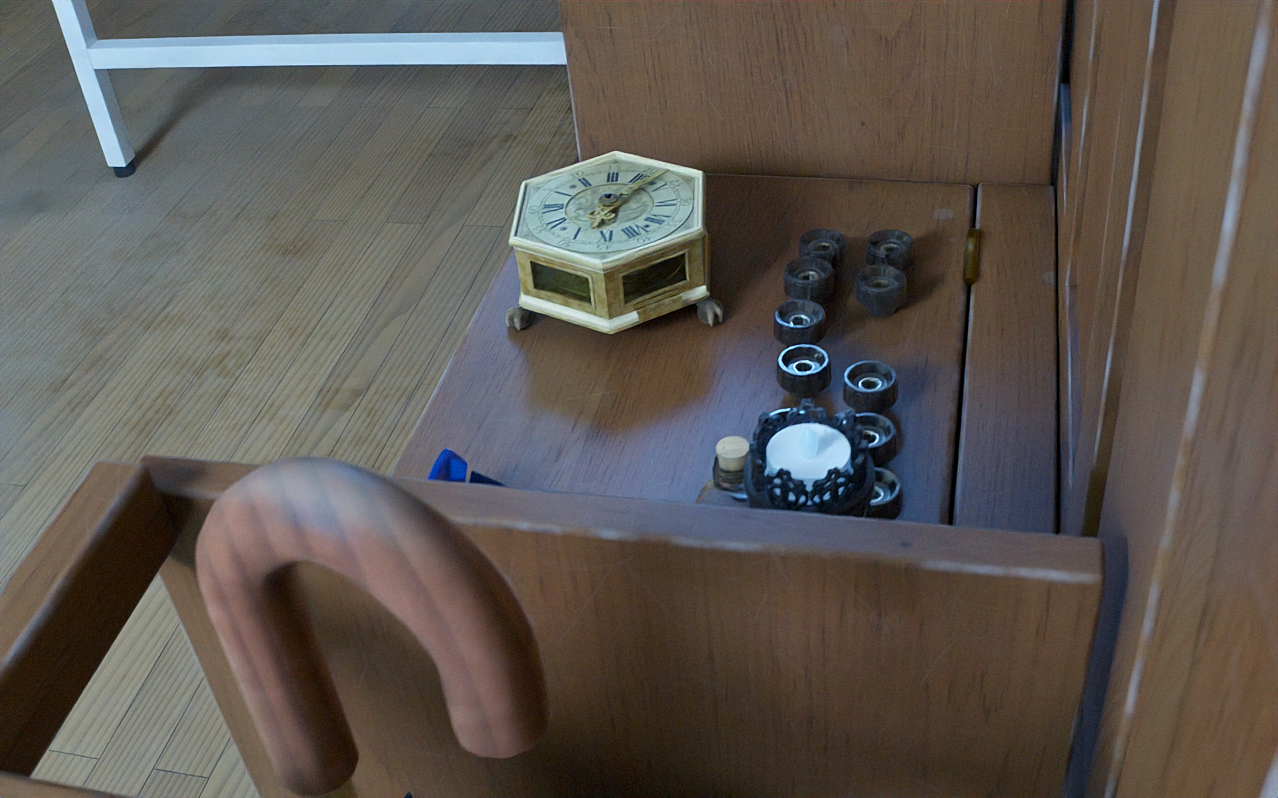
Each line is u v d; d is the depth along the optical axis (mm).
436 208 1939
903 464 774
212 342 1742
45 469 1580
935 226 953
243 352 1719
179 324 1781
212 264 1885
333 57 1895
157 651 1347
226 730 1265
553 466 800
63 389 1697
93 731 1276
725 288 919
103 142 2070
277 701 374
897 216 967
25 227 2022
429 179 2004
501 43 1829
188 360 1717
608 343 884
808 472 573
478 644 322
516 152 2040
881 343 859
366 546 314
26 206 2073
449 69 2281
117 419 1639
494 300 933
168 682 1315
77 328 1798
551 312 880
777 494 575
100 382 1700
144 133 2218
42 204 2072
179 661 1335
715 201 1003
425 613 318
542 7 2441
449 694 336
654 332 889
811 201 992
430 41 1853
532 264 869
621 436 814
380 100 2218
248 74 2349
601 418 828
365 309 1765
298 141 2137
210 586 348
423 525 318
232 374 1686
